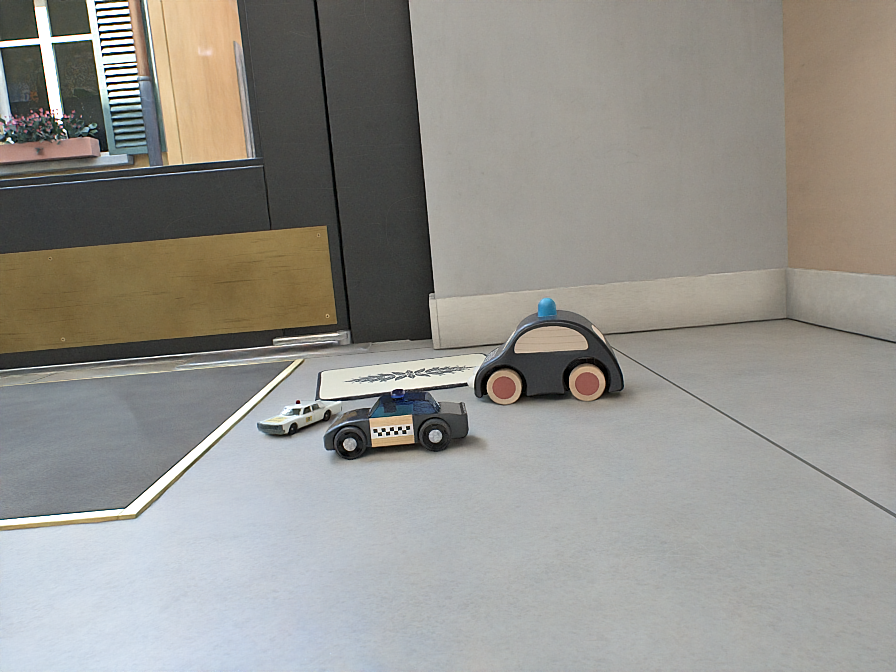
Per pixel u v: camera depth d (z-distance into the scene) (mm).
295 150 1164
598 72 1027
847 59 877
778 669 256
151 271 1184
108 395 908
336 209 1180
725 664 262
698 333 1013
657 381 733
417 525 415
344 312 1201
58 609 350
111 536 440
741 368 760
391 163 1155
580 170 1045
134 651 306
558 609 310
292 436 641
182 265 1184
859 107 862
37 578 388
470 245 1056
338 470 531
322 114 1157
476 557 367
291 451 593
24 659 307
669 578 328
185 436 659
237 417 722
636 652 274
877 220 846
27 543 440
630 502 421
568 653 277
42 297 1186
